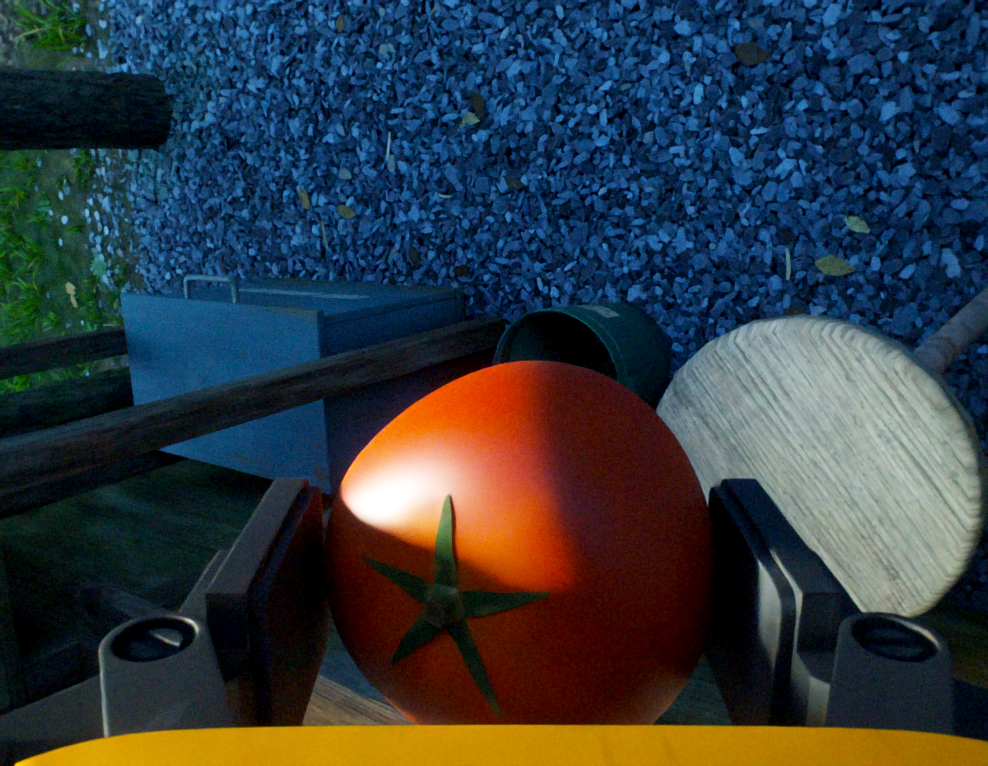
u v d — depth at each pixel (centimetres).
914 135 112.0
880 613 10.9
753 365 79.8
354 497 13.5
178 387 147.6
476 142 149.0
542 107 140.2
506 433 12.5
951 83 106.4
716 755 7.3
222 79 183.1
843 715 9.0
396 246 163.5
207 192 192.7
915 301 114.1
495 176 148.0
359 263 170.4
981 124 105.5
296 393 115.4
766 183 123.0
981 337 110.8
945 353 88.0
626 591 12.0
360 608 13.5
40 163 229.0
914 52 108.2
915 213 112.0
